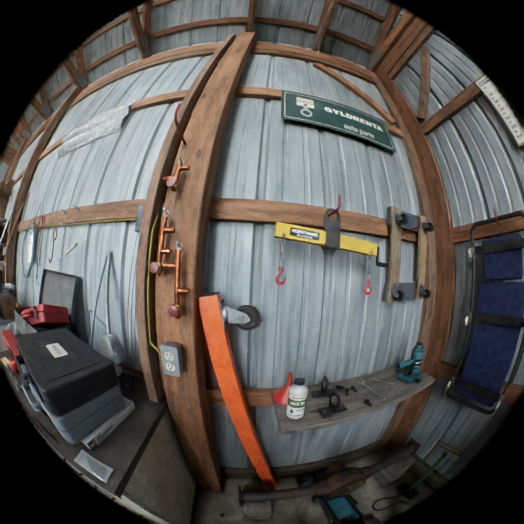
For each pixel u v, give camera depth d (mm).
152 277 535
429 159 785
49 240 591
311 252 775
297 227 656
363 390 597
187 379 512
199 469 455
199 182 564
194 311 545
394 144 909
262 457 539
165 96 711
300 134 817
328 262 801
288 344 737
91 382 244
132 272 680
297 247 769
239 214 713
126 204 657
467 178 525
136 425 307
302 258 769
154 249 542
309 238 658
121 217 651
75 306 556
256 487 412
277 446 684
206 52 778
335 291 776
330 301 776
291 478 602
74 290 560
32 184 528
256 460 533
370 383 642
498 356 217
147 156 735
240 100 799
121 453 158
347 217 766
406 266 839
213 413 670
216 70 614
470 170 483
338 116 817
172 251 540
